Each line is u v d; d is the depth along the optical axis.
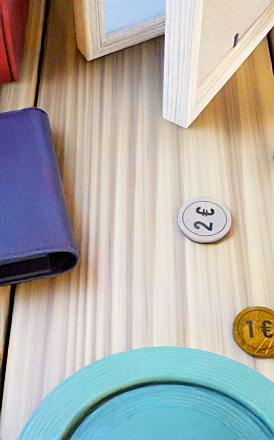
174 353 0.242
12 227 0.325
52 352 0.309
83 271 0.334
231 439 0.215
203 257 0.336
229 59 0.408
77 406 0.227
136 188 0.363
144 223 0.349
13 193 0.337
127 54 0.427
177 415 0.220
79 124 0.392
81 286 0.329
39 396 0.297
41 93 0.409
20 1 0.420
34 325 0.317
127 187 0.364
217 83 0.398
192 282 0.328
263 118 0.390
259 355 0.303
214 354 0.241
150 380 0.234
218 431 0.216
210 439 0.213
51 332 0.315
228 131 0.385
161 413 0.221
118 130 0.389
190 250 0.339
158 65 0.420
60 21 0.448
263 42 0.429
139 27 0.423
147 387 0.232
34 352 0.309
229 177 0.365
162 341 0.310
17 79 0.412
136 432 0.215
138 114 0.396
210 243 0.341
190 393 0.230
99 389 0.231
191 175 0.367
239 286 0.326
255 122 0.389
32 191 0.338
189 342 0.309
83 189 0.364
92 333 0.314
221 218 0.346
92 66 0.421
